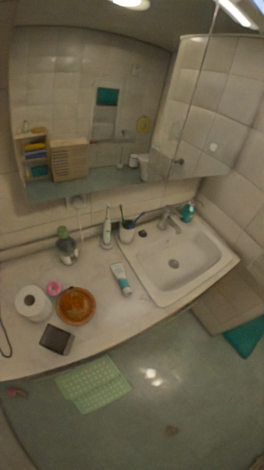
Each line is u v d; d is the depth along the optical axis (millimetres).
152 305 579
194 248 995
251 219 770
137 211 862
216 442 412
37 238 611
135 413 643
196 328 1256
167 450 391
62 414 519
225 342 1161
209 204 994
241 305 900
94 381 658
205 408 686
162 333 1189
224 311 1036
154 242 824
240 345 1123
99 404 599
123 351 1022
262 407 605
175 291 633
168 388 828
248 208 773
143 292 614
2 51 166
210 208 994
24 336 372
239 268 886
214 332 1158
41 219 569
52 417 474
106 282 614
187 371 948
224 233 941
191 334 1208
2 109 269
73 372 669
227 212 893
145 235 829
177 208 1027
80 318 475
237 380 866
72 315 476
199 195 1046
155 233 864
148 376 893
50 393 621
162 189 851
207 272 733
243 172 748
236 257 851
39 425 381
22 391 539
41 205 532
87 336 442
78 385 612
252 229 775
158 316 549
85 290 547
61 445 302
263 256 667
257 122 600
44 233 618
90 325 474
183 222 978
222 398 746
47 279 557
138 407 685
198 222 1008
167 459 319
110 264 678
